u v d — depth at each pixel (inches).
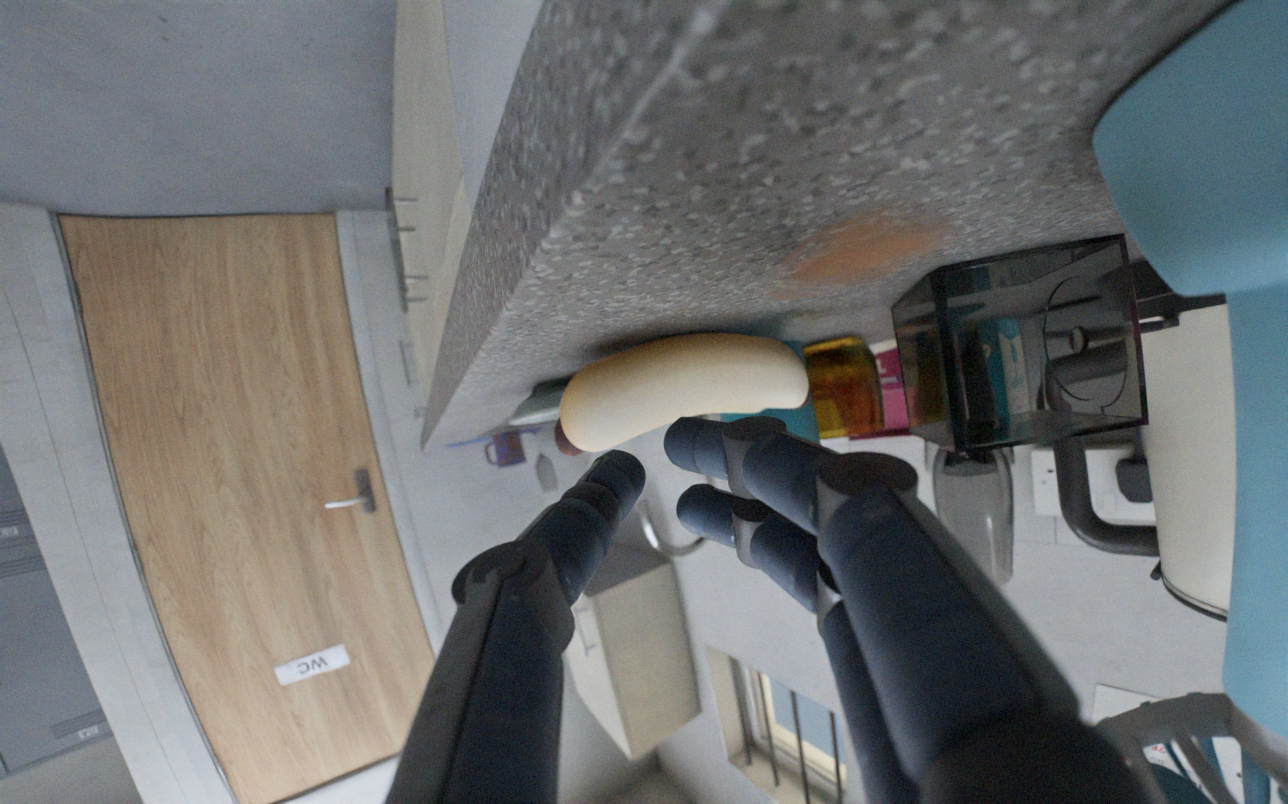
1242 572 2.02
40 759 43.04
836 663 2.69
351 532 49.60
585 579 3.54
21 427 30.60
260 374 44.18
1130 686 16.36
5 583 42.09
